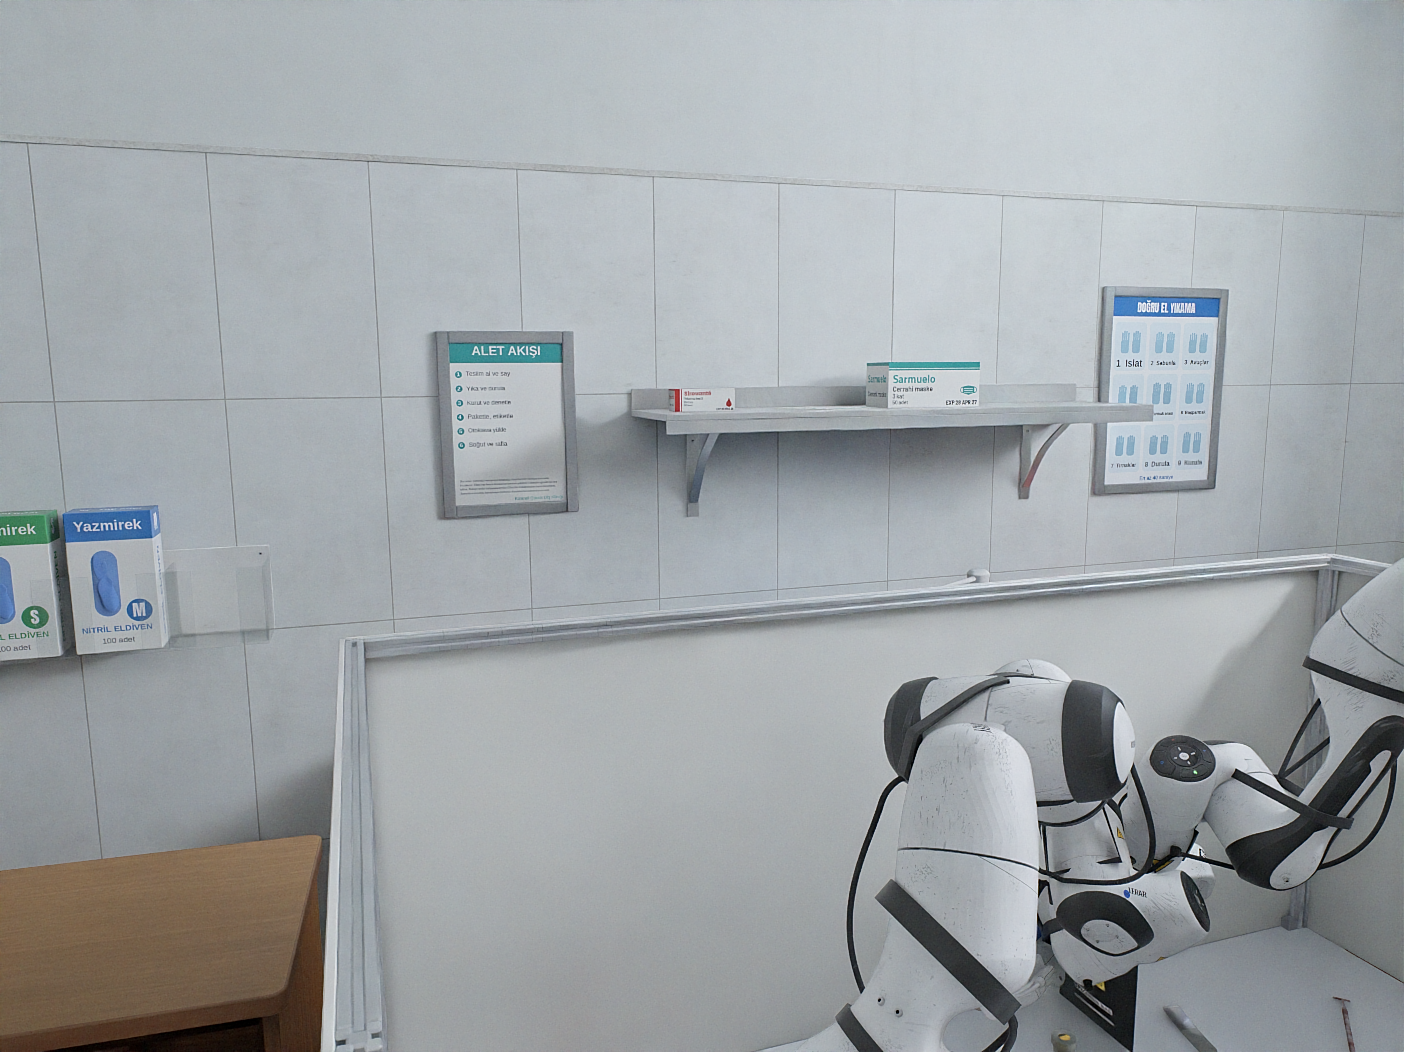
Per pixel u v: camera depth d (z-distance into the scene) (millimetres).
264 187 1671
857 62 1957
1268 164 2293
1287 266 2350
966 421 1868
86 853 1731
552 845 1267
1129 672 1530
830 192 1978
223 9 1617
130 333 1641
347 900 574
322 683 1812
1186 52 2184
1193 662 1569
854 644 1368
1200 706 1586
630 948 1323
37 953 1222
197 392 1683
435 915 1231
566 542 1913
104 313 1625
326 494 1769
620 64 1820
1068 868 1167
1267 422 2398
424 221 1755
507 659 1215
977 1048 1409
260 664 1775
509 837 1247
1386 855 1566
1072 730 842
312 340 1726
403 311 1765
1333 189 2360
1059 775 851
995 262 2112
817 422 1776
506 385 1832
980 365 2136
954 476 2154
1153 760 1211
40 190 1575
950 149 2044
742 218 1930
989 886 753
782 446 2022
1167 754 1208
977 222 2086
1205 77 2208
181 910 1318
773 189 1941
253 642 1684
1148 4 2138
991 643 1440
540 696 1235
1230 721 1611
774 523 2040
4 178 1558
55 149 1574
